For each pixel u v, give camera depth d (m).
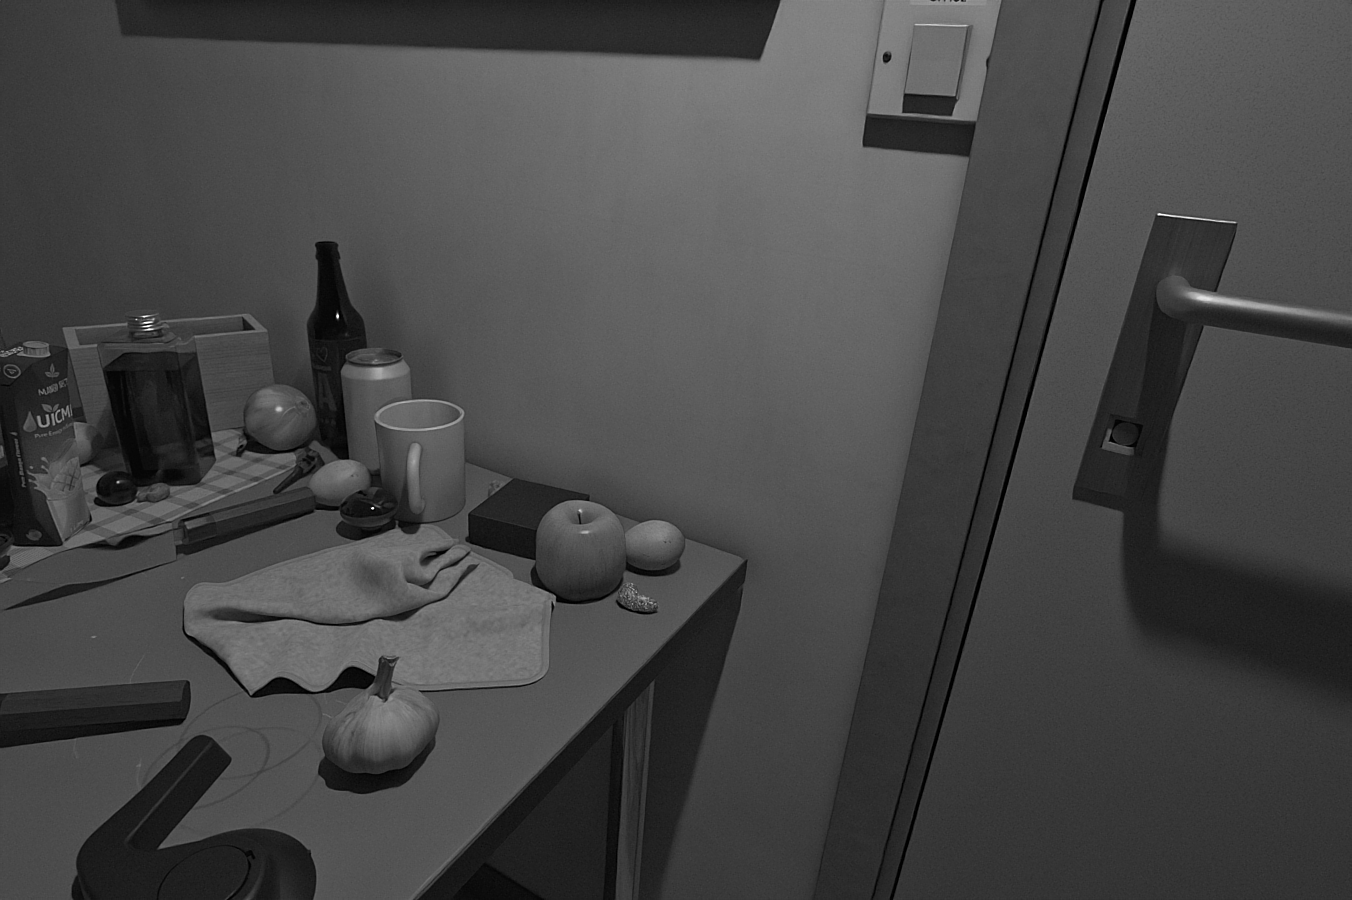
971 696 0.638
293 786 0.426
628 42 0.606
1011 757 0.637
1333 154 0.424
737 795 0.808
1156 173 0.466
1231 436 0.489
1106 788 0.605
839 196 0.563
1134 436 0.517
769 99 0.566
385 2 0.709
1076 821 0.626
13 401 0.568
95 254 1.101
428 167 0.746
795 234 0.589
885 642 0.648
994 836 0.669
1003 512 0.577
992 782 0.654
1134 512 0.532
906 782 0.697
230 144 0.880
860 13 0.518
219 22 0.826
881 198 0.549
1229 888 0.582
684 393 0.683
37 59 1.017
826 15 0.529
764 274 0.611
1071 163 0.486
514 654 0.543
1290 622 0.506
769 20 0.548
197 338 0.811
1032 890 0.668
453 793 0.430
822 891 0.775
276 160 0.850
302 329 0.921
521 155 0.689
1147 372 0.498
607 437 0.742
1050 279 0.512
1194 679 0.547
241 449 0.807
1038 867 0.657
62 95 1.015
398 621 0.565
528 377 0.767
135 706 0.446
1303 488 0.479
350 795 0.423
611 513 0.622
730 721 0.779
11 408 0.570
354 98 0.765
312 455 0.766
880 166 0.543
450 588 0.598
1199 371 0.487
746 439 0.667
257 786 0.424
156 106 0.925
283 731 0.462
